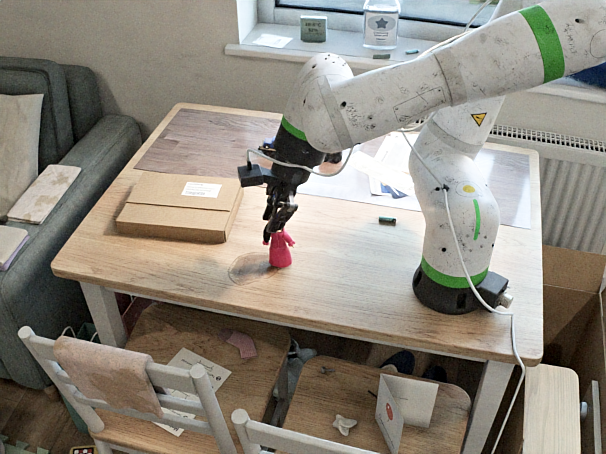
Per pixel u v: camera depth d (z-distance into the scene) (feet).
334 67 3.538
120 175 5.351
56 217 5.761
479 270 4.020
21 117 5.933
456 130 4.073
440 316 4.195
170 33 6.390
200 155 5.556
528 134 5.959
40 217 5.580
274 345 5.224
